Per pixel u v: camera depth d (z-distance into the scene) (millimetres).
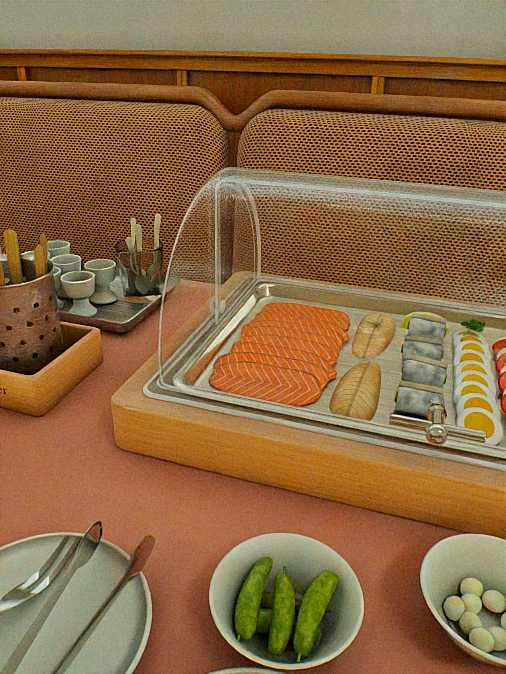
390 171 1166
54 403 617
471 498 446
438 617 343
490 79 1164
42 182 1435
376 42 1220
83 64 1432
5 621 373
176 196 1332
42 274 598
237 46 1315
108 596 363
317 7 1226
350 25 1221
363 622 388
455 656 366
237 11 1281
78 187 1406
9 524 461
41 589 393
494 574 399
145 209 1367
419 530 466
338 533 462
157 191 1341
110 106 1336
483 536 404
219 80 1358
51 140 1392
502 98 1186
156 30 1357
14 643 359
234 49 1321
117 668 340
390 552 445
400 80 1233
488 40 1152
